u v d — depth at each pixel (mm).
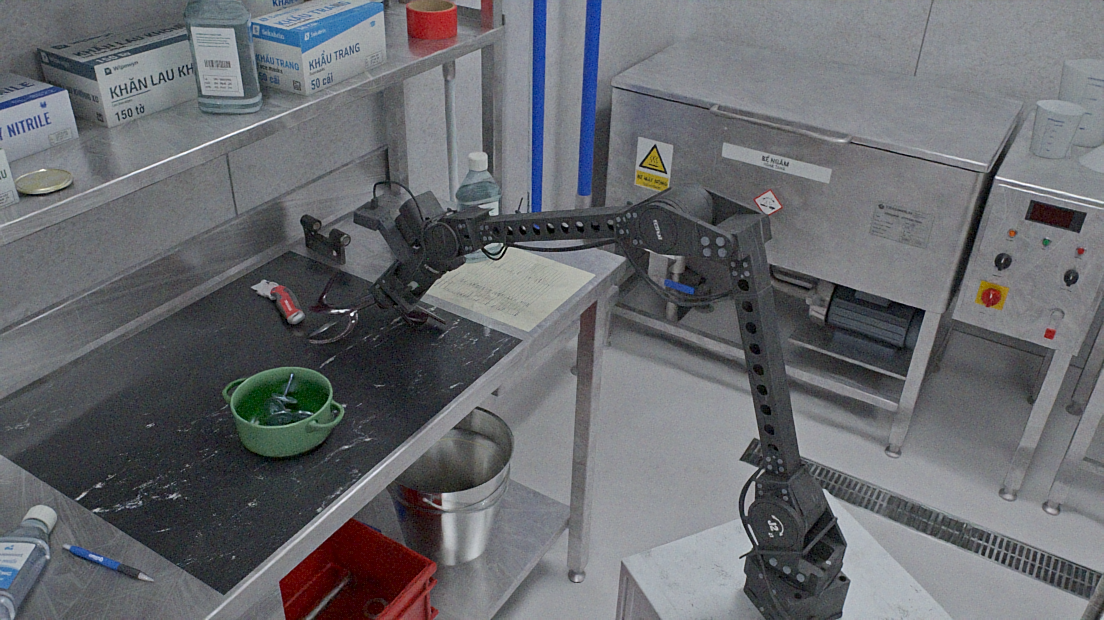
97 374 1442
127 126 1253
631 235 1132
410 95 2013
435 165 2170
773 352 1095
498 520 2165
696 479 2593
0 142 1127
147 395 1403
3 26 1240
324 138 1827
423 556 1845
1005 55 2651
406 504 1933
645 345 3138
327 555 2015
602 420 2797
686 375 3002
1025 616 2228
